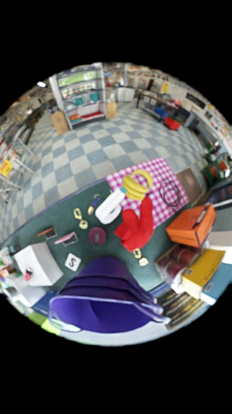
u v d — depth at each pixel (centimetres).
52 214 45.9
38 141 144.0
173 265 27.8
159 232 44.2
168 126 146.2
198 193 112.7
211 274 8.3
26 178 118.9
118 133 136.7
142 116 161.3
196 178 119.3
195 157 133.4
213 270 8.9
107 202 20.1
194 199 110.2
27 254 27.3
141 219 44.3
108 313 16.7
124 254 41.9
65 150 128.4
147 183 49.8
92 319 11.8
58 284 35.8
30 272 23.4
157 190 49.0
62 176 116.9
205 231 20.7
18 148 63.3
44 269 27.8
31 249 28.2
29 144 146.5
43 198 110.0
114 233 44.3
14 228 97.7
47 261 33.7
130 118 153.7
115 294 11.8
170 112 174.0
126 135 135.5
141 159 122.9
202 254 22.0
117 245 43.0
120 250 42.4
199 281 10.7
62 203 47.3
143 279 38.2
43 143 139.1
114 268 25.0
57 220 45.3
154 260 40.8
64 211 46.4
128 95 157.6
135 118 155.4
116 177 50.3
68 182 114.7
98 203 47.4
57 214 46.0
